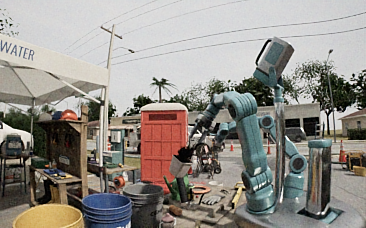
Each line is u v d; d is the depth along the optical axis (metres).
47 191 2.346
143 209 0.919
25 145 5.250
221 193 1.607
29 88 3.402
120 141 5.357
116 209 0.703
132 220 0.921
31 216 0.544
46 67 1.538
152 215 0.932
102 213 0.677
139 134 13.422
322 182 0.551
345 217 0.518
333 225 0.477
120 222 0.710
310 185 0.588
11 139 2.865
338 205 0.602
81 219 0.581
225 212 1.124
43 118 2.510
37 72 2.573
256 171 0.661
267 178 0.666
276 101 0.834
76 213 0.631
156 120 4.938
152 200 0.943
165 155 4.767
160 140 4.836
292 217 0.569
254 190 0.667
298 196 0.763
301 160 0.839
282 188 0.765
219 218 1.036
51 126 2.764
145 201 0.927
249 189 0.691
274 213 0.636
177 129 4.825
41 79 2.785
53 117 2.202
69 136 2.288
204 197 1.520
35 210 0.566
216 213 1.120
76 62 1.878
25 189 2.927
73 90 2.725
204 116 0.929
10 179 2.754
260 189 0.680
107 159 5.054
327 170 0.562
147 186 1.159
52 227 0.604
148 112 4.977
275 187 0.786
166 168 4.716
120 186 4.092
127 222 0.749
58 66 1.670
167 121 4.870
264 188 0.676
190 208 1.240
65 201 1.769
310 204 0.571
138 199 0.924
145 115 4.976
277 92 0.840
